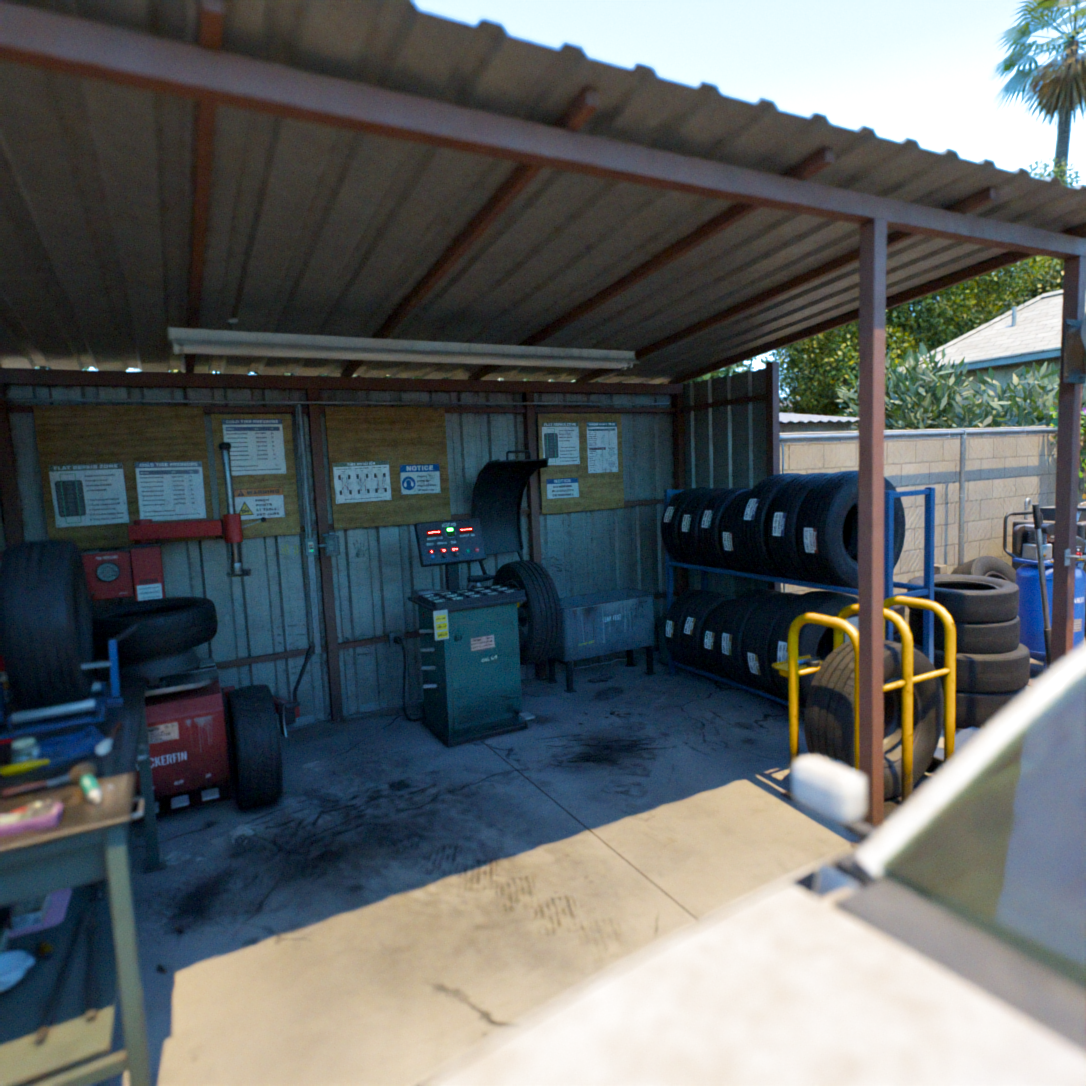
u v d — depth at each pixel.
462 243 2.798
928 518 3.962
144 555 3.990
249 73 1.652
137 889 2.979
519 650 4.697
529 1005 2.231
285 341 3.245
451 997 2.281
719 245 3.187
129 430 4.189
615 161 2.140
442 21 1.662
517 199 2.614
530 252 3.111
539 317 4.042
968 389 10.805
